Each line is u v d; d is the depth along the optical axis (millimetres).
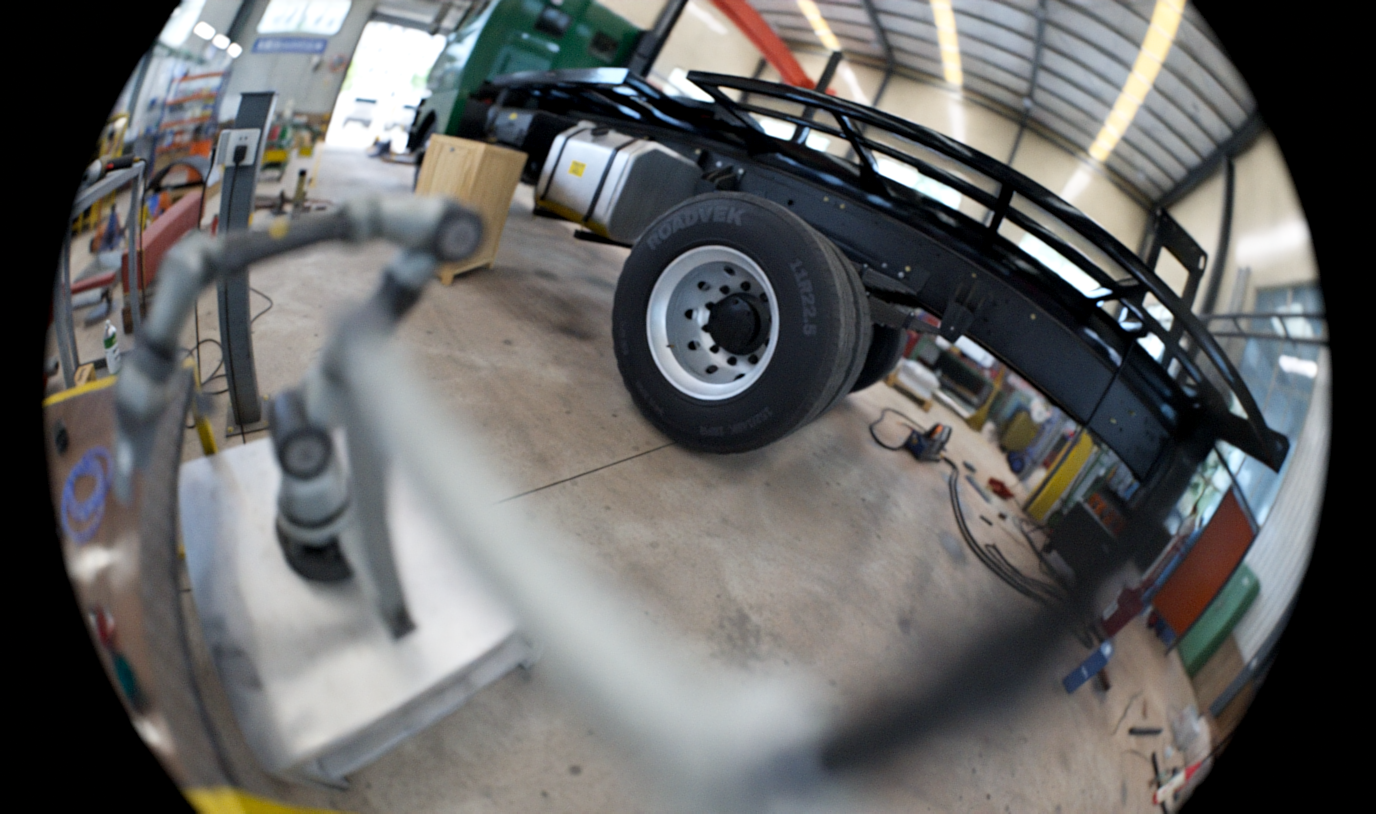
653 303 1654
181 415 229
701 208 1412
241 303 563
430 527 121
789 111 17941
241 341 604
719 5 10153
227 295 514
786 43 16885
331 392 329
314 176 3297
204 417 164
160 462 166
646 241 1587
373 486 227
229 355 535
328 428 333
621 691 89
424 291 397
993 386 5261
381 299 345
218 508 306
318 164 4061
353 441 197
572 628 100
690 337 1815
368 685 295
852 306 1324
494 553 110
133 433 84
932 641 51
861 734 53
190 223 732
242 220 463
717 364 1796
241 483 369
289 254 226
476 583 107
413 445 129
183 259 116
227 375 594
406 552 489
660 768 77
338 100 6551
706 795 66
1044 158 10896
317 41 4497
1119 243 639
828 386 1283
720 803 65
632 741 84
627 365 1738
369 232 282
